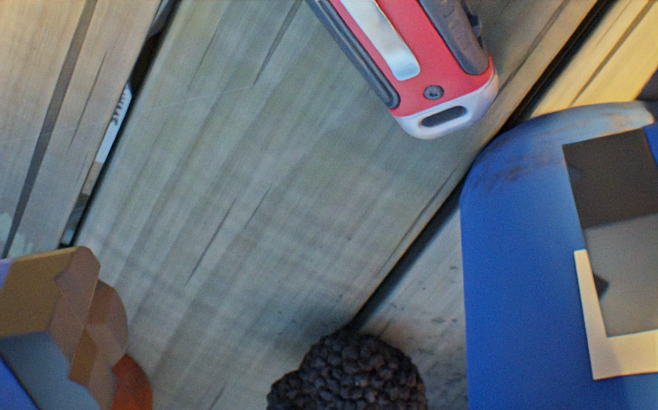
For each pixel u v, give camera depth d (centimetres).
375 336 34.6
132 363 36.6
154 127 29.7
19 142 30.7
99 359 13.2
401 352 33.8
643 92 27.2
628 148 11.4
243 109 29.0
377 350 33.1
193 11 27.1
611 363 20.6
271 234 32.0
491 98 25.7
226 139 29.7
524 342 22.3
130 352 36.7
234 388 37.4
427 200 30.4
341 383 32.0
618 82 27.0
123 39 27.9
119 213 32.1
